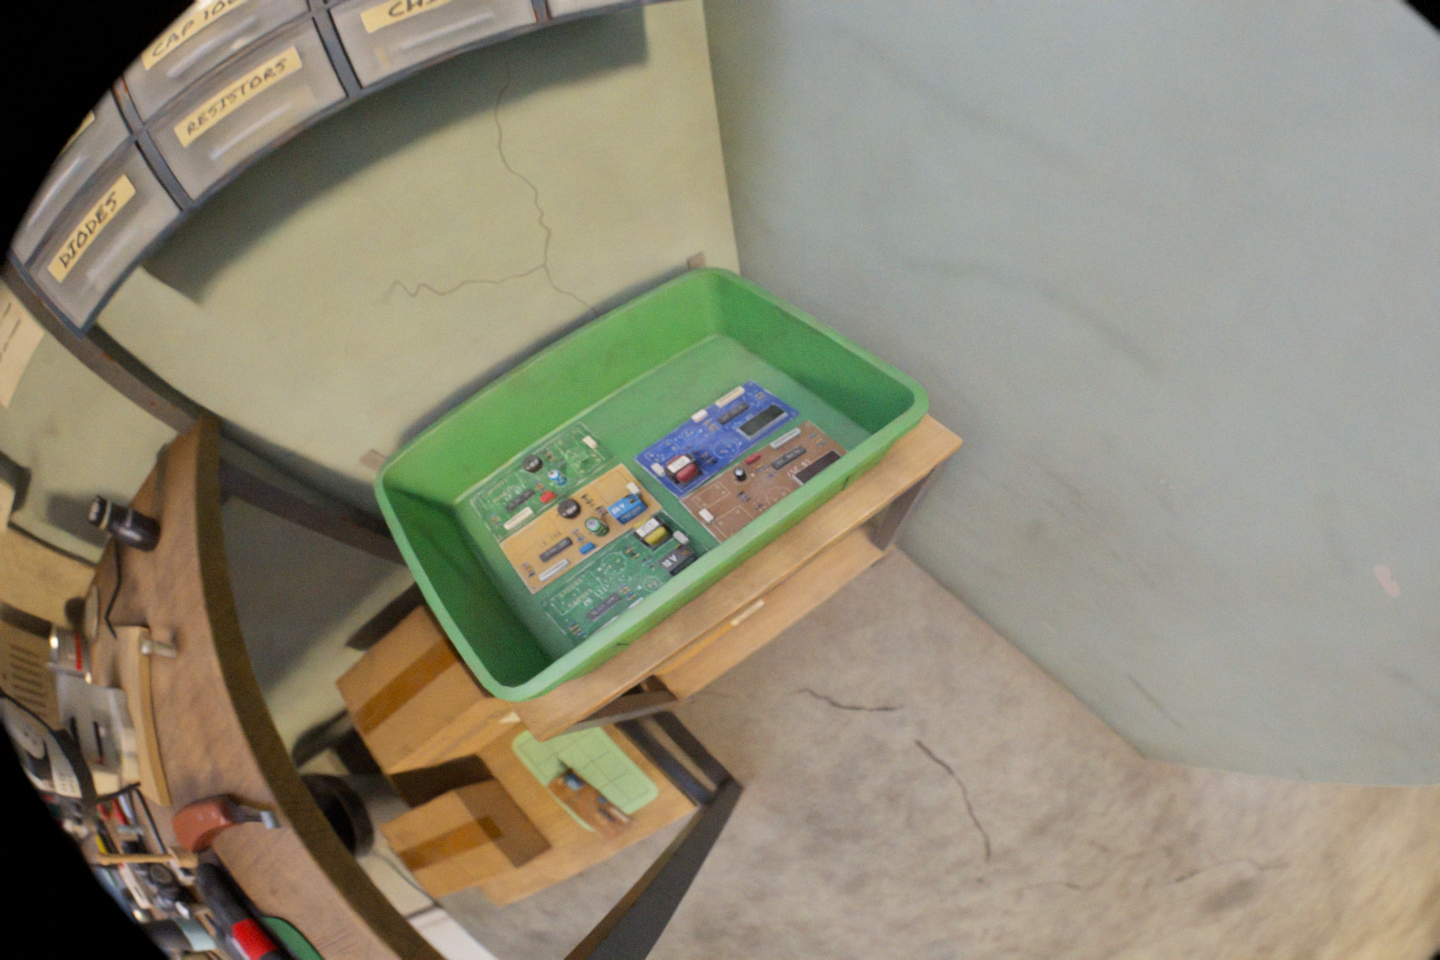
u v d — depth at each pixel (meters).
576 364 0.470
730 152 0.444
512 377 0.425
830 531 0.466
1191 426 0.312
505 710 0.629
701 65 0.327
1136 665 0.616
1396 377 0.145
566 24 0.211
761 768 0.854
